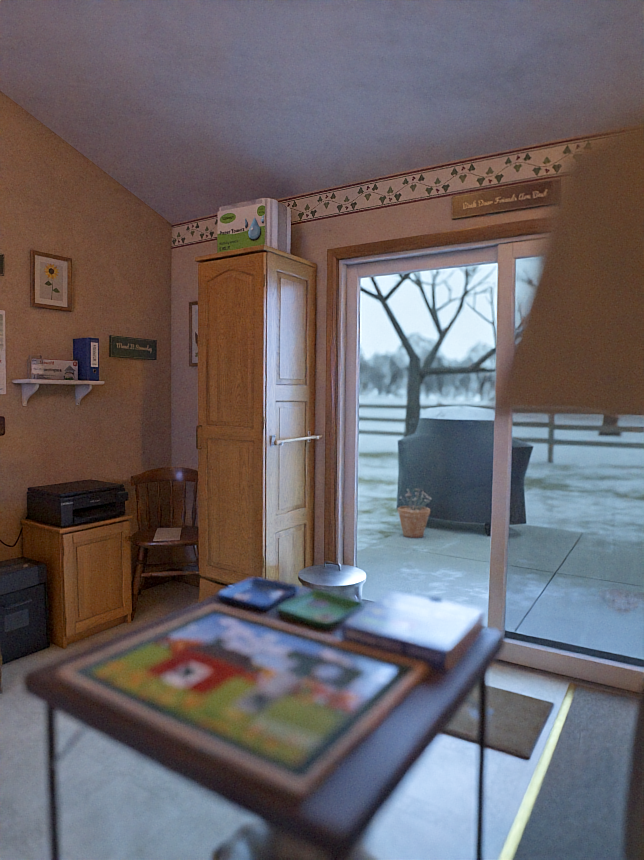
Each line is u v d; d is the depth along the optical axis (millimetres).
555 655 2534
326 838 712
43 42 2375
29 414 2951
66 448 3145
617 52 1948
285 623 1385
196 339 3627
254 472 2810
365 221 2943
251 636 1280
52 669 1121
